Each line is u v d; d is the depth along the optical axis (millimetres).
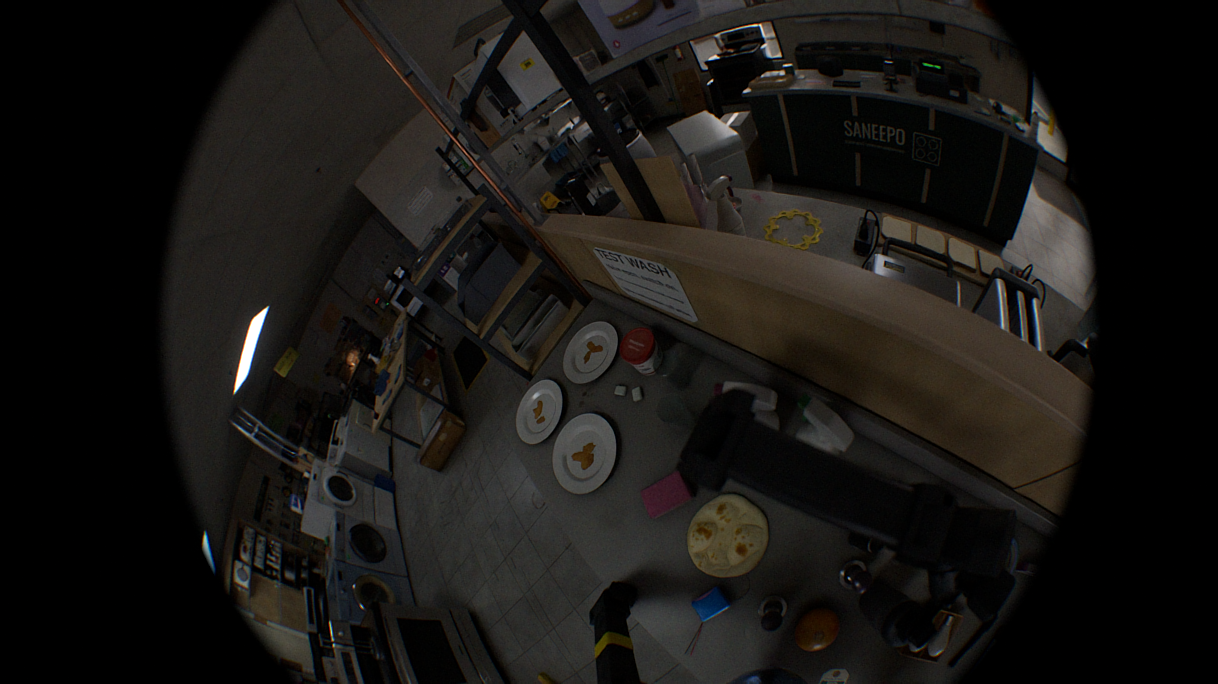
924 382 242
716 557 457
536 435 879
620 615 371
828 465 174
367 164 2479
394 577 1696
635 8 230
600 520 636
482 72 448
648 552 538
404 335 3028
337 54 527
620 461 708
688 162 1600
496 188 782
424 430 2721
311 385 4721
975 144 572
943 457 256
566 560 1437
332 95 784
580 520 660
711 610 386
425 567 1865
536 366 1284
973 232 955
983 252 357
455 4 1057
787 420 554
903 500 131
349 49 587
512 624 1257
